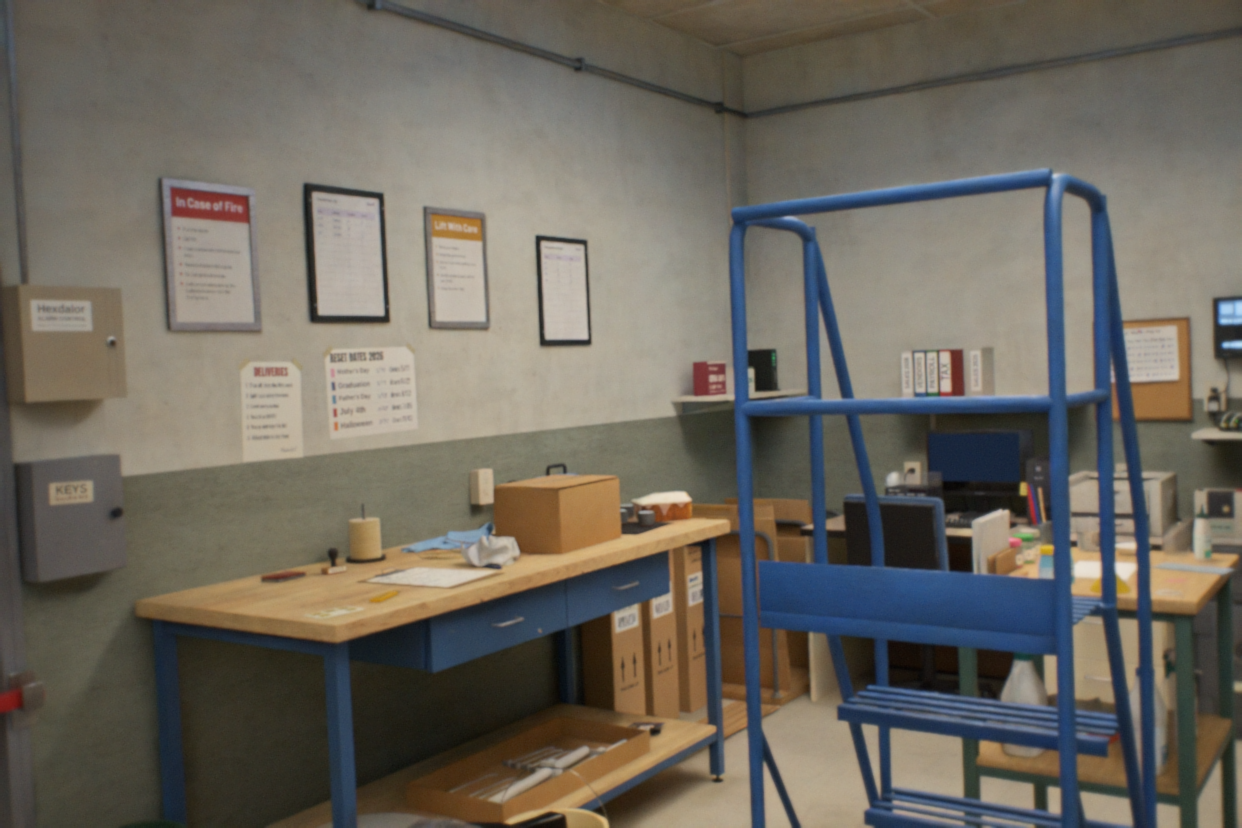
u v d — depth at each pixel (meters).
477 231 4.220
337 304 3.681
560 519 3.562
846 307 5.625
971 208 5.273
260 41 3.465
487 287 4.251
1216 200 4.733
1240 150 4.677
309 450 3.594
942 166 5.334
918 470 5.429
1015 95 5.141
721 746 4.177
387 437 3.859
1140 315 4.912
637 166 5.081
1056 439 1.828
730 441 5.709
